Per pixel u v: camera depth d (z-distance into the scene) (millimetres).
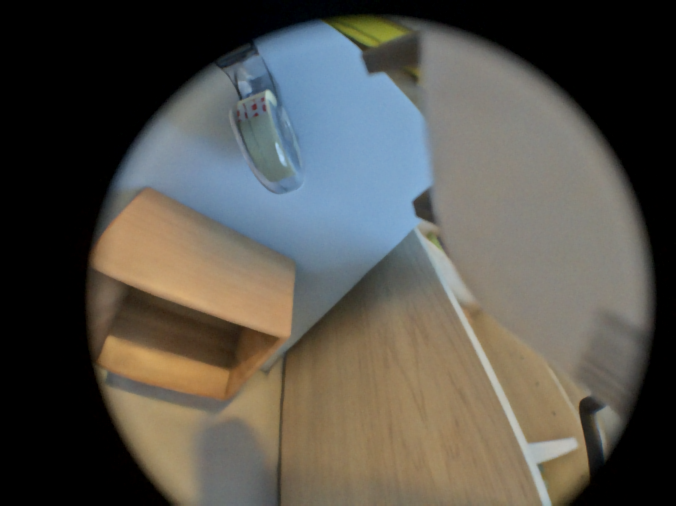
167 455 280
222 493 298
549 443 262
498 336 579
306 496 289
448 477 179
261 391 434
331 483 267
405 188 238
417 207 60
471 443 177
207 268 191
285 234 254
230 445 346
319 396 351
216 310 176
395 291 312
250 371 242
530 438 447
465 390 198
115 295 211
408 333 269
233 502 299
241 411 389
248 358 258
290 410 398
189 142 176
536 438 439
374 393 273
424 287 277
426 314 260
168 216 190
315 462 302
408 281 301
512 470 149
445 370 219
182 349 276
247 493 319
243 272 215
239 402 395
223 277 197
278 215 238
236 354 305
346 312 381
